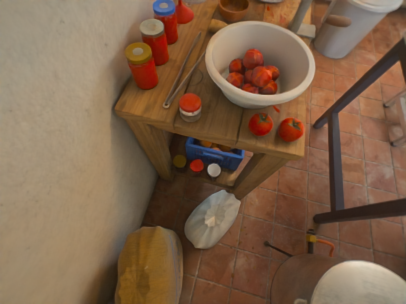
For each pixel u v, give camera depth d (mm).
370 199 1291
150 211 1222
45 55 352
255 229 1196
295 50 569
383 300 532
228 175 1124
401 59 843
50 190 437
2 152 321
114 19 509
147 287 588
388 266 1134
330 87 1677
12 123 325
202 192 1280
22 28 306
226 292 1062
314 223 1220
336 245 1172
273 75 586
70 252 564
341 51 1740
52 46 361
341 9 1510
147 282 592
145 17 658
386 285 550
